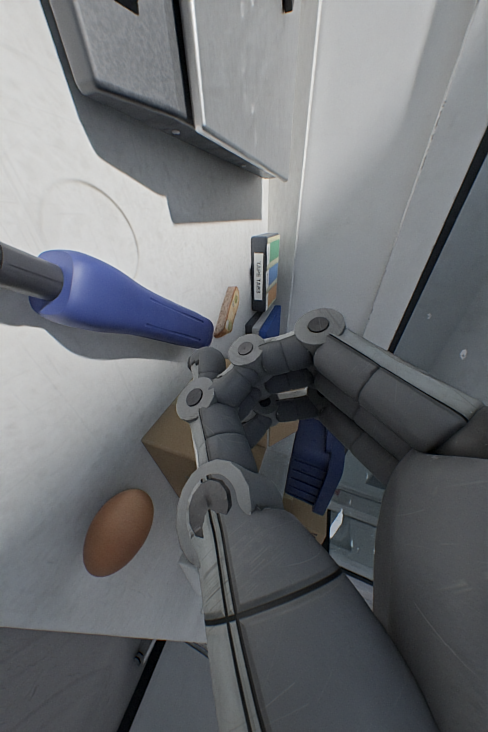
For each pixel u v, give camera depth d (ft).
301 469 1.648
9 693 3.088
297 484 1.785
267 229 1.371
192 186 0.630
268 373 0.259
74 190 0.358
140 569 0.746
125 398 0.542
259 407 0.343
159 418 0.680
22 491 0.369
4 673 2.975
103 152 0.389
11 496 0.355
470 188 1.100
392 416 0.167
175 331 0.523
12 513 0.361
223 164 0.761
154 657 6.988
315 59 0.953
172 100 0.384
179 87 0.389
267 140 0.715
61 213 0.347
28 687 3.339
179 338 0.551
